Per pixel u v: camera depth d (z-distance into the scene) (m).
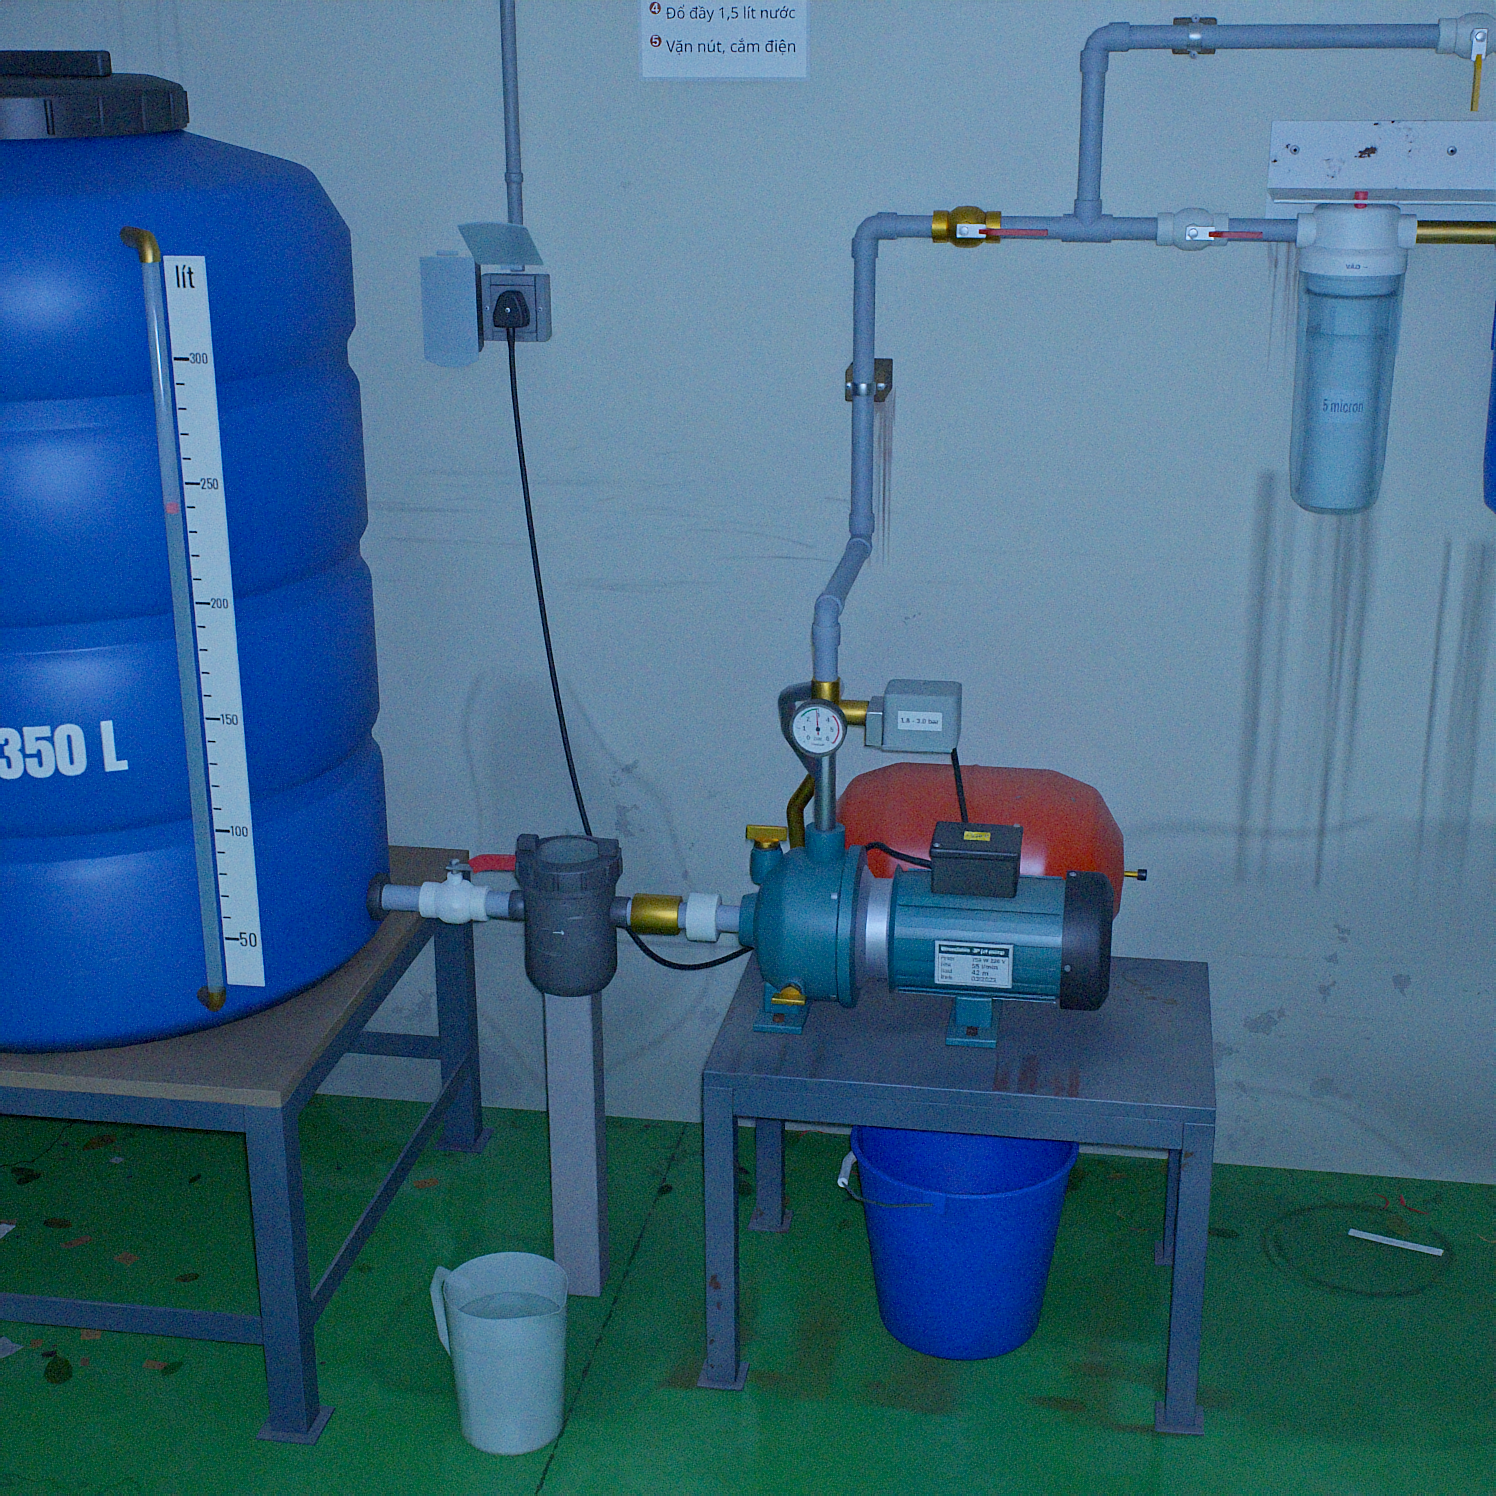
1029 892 2.636
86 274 2.298
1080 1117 2.534
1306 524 2.917
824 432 2.984
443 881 3.065
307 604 2.596
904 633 3.055
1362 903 3.069
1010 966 2.606
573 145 2.919
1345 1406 2.681
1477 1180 3.172
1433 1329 2.832
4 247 2.279
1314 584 2.940
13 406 2.327
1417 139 2.737
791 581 3.058
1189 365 2.877
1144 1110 2.517
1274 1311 2.872
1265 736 3.017
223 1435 2.640
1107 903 2.609
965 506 2.985
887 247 2.893
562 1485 2.548
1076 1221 3.081
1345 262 2.633
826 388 2.965
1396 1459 2.585
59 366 2.315
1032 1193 2.674
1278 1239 3.035
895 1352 2.790
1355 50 2.725
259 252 2.421
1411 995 3.100
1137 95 2.783
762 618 3.082
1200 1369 2.753
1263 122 2.768
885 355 2.938
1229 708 3.013
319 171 2.986
